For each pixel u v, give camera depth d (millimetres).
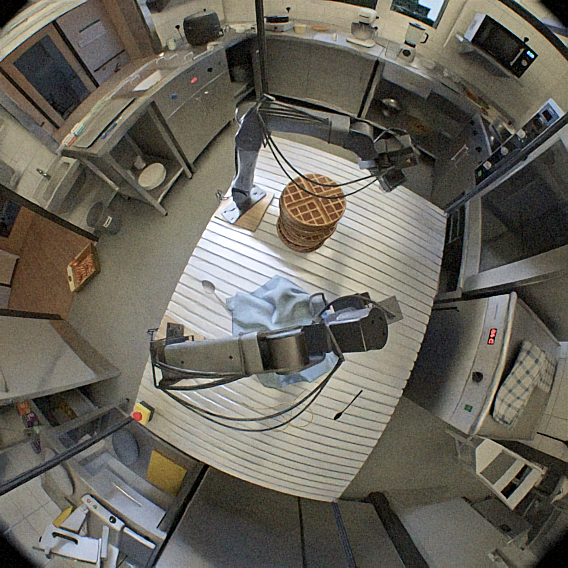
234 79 1619
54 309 1404
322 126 330
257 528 609
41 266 1496
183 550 314
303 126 338
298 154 847
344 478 590
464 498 935
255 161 481
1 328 524
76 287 1351
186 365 285
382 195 813
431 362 729
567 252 207
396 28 741
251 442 628
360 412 649
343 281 736
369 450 615
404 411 1280
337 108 1570
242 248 757
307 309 701
